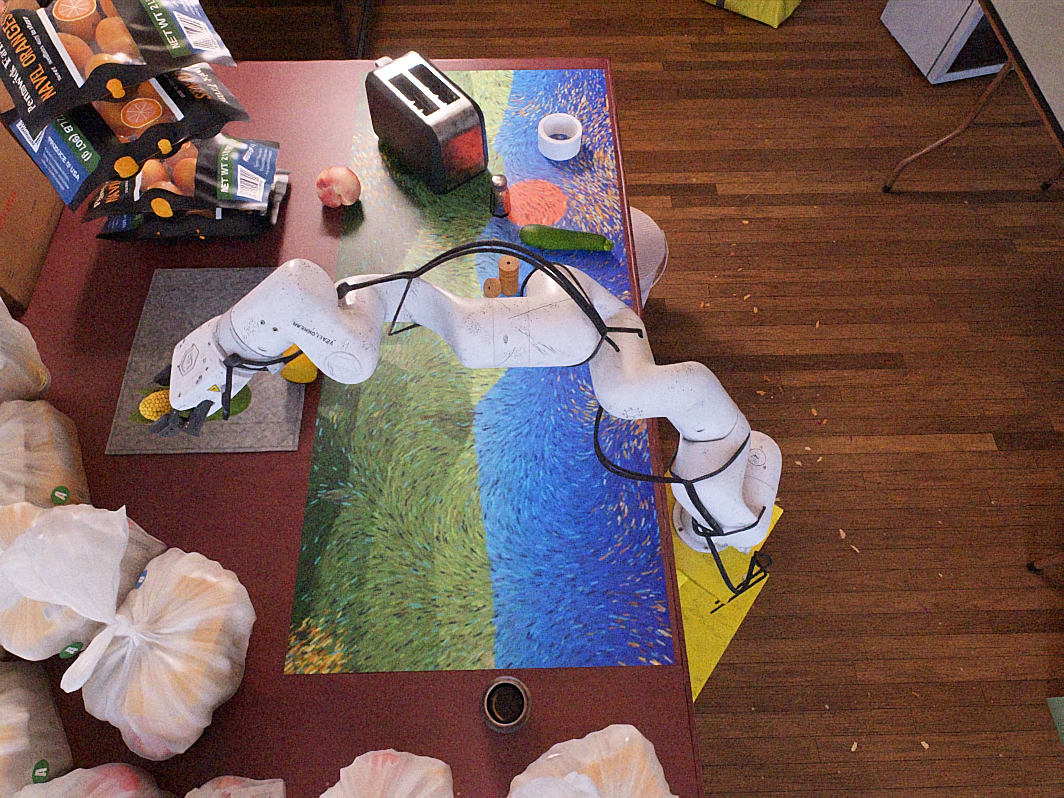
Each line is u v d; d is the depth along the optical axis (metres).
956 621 1.837
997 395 2.158
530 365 0.808
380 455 1.225
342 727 1.022
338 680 1.052
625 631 1.086
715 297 2.330
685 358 2.217
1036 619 1.840
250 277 1.404
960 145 2.673
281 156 1.570
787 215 2.502
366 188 1.524
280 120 1.626
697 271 2.381
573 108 1.647
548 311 0.782
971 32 2.619
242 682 1.050
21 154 1.365
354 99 1.661
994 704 1.742
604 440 1.241
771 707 1.737
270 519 1.170
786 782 1.660
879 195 2.550
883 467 2.043
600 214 1.491
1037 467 2.045
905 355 2.225
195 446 1.228
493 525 1.166
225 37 2.962
